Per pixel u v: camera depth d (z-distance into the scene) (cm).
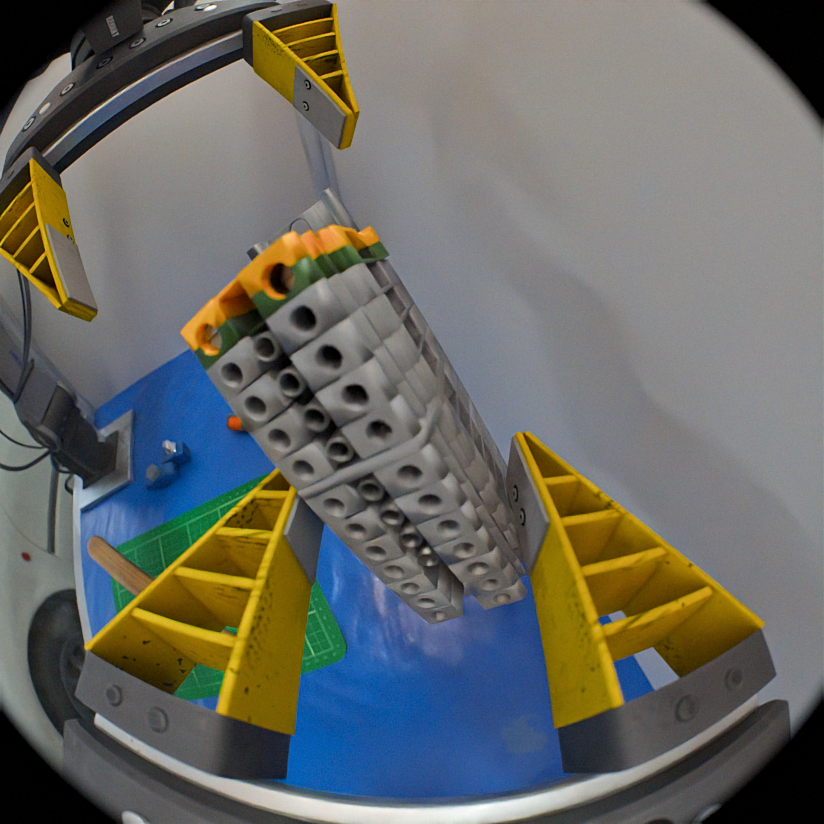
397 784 17.6
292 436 6.6
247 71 25.1
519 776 16.8
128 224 32.3
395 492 7.0
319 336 5.7
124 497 37.1
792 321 5.5
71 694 35.3
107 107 5.3
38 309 29.4
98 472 37.6
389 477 6.8
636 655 21.5
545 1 5.4
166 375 49.9
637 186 9.2
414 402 6.9
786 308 5.6
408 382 6.9
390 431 6.9
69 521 78.1
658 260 10.2
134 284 39.1
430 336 10.3
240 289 6.0
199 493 36.9
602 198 11.1
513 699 22.1
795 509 6.6
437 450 7.3
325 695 23.7
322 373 6.0
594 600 5.9
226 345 5.9
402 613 28.2
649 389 13.8
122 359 45.9
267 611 5.4
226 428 42.0
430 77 14.7
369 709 22.8
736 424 9.4
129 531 34.2
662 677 17.7
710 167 5.8
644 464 15.9
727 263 7.3
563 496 7.7
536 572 7.3
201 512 35.1
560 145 11.2
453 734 20.7
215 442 40.9
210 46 6.1
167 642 5.1
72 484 88.0
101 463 37.5
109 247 32.6
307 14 6.4
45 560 56.4
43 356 33.8
